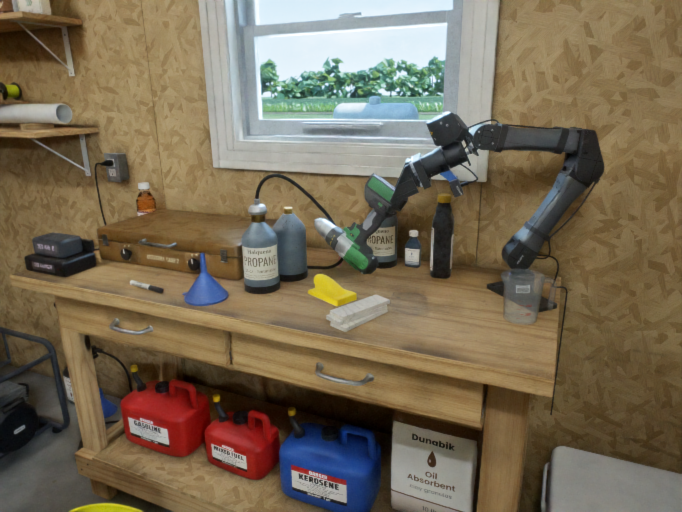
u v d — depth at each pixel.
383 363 1.129
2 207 2.434
